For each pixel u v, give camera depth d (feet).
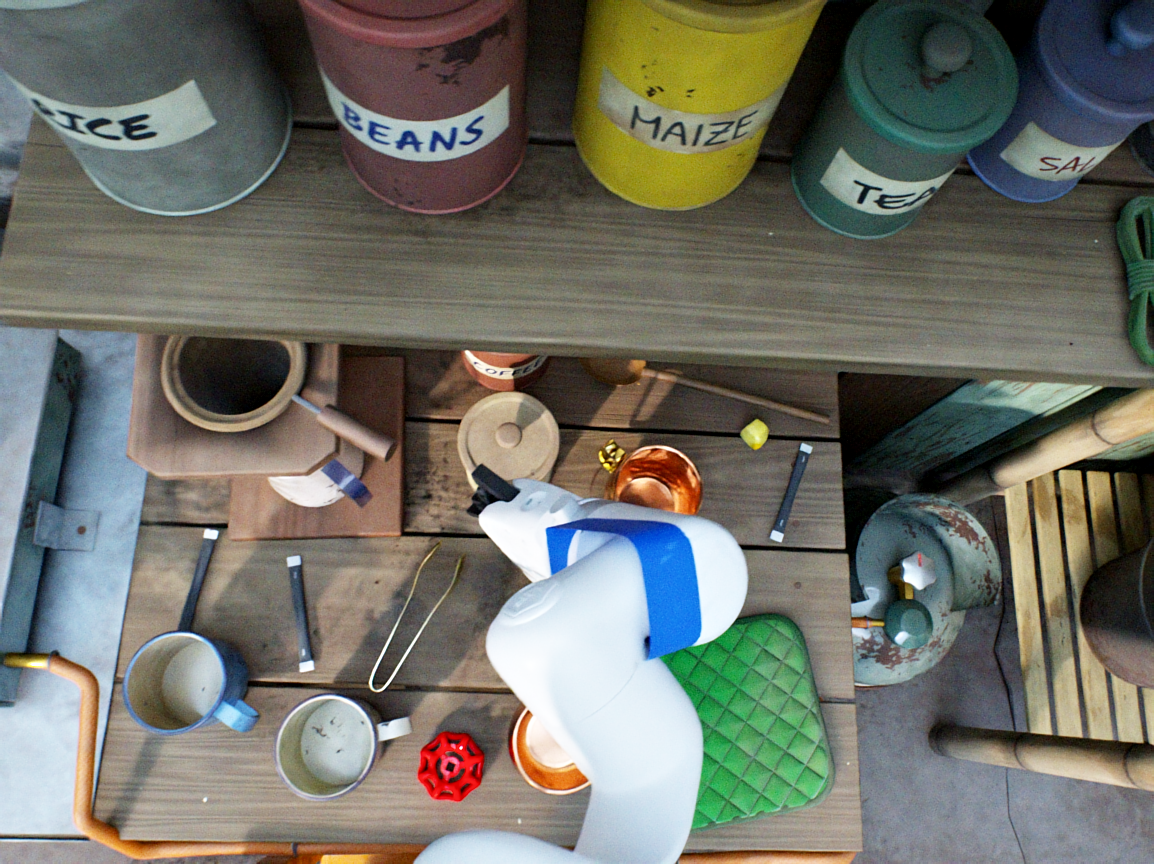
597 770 1.667
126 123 1.381
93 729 2.682
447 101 1.381
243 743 2.854
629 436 3.223
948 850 5.438
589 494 3.155
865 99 1.438
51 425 2.886
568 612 1.596
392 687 4.586
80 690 2.849
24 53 1.234
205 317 1.607
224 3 1.345
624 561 1.678
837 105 1.531
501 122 1.519
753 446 3.221
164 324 1.609
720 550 1.714
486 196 1.698
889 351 1.699
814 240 1.748
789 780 2.922
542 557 2.067
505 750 2.912
